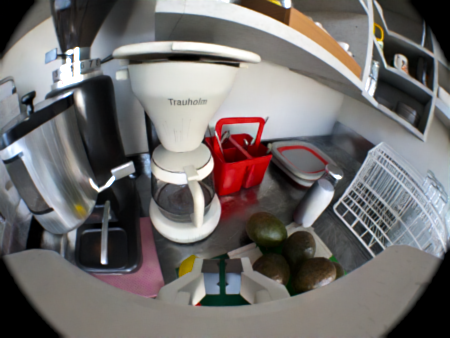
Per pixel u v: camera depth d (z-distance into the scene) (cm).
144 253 23.0
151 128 41.7
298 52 17.1
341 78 24.7
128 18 21.6
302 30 13.4
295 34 12.6
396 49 21.9
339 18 21.0
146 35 26.7
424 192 16.3
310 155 59.5
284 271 17.7
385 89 43.8
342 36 23.3
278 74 48.1
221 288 20.0
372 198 38.9
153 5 22.1
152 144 44.6
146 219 29.6
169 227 24.6
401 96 34.8
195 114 15.9
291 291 19.1
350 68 20.8
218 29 13.6
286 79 50.6
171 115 15.2
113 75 28.7
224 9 9.1
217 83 14.0
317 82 57.6
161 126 17.2
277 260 19.6
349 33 20.9
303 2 24.0
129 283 16.9
